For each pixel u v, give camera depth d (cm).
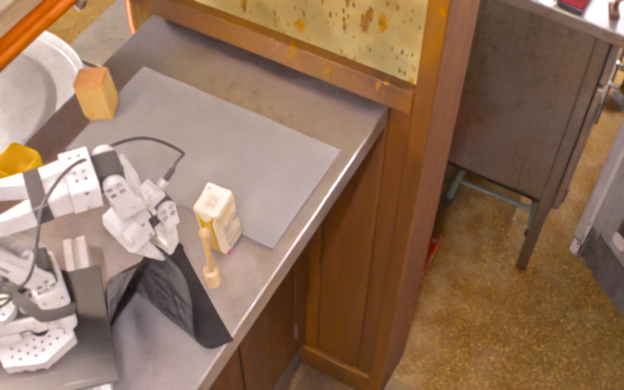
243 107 119.7
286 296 162.0
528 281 214.5
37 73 150.5
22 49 103.4
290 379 194.7
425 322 206.6
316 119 118.5
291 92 121.8
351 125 117.9
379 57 114.7
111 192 75.7
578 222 226.7
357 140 116.2
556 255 219.7
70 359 90.2
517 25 161.3
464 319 207.2
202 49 127.3
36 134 115.9
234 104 119.4
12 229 73.2
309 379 196.4
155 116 117.8
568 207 230.0
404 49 111.2
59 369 89.3
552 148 180.1
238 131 116.2
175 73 124.0
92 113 115.9
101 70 114.4
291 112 119.3
